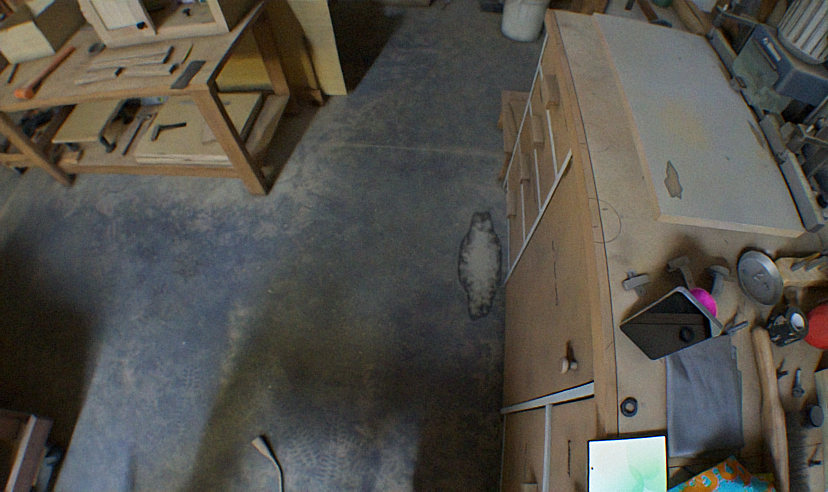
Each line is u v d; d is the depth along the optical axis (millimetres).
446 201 1696
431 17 2448
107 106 1660
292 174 1778
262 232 1626
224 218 1663
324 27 1585
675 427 451
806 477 366
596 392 519
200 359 1351
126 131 1756
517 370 1114
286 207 1688
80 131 1581
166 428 1212
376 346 1391
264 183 1670
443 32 2350
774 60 527
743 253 592
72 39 1326
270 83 1921
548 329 862
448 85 2076
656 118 650
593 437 539
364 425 1251
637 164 688
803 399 455
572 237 764
